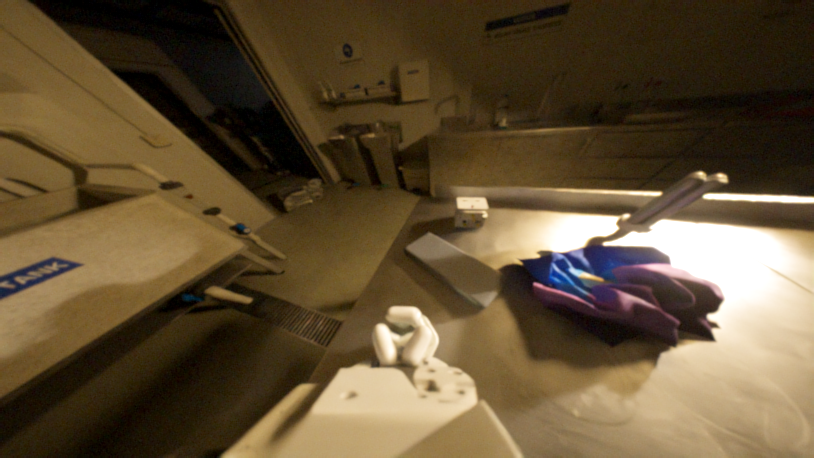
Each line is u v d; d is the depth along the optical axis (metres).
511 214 0.347
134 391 0.738
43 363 0.506
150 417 0.666
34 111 0.777
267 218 1.797
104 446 0.614
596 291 0.179
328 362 0.168
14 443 0.640
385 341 0.099
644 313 0.141
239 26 1.353
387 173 2.152
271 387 0.709
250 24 1.415
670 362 0.146
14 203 0.732
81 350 0.567
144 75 3.054
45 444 0.631
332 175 2.560
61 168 0.848
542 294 0.185
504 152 1.289
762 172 0.982
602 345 0.160
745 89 1.090
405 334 0.147
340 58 1.547
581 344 0.162
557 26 1.094
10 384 0.471
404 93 1.547
